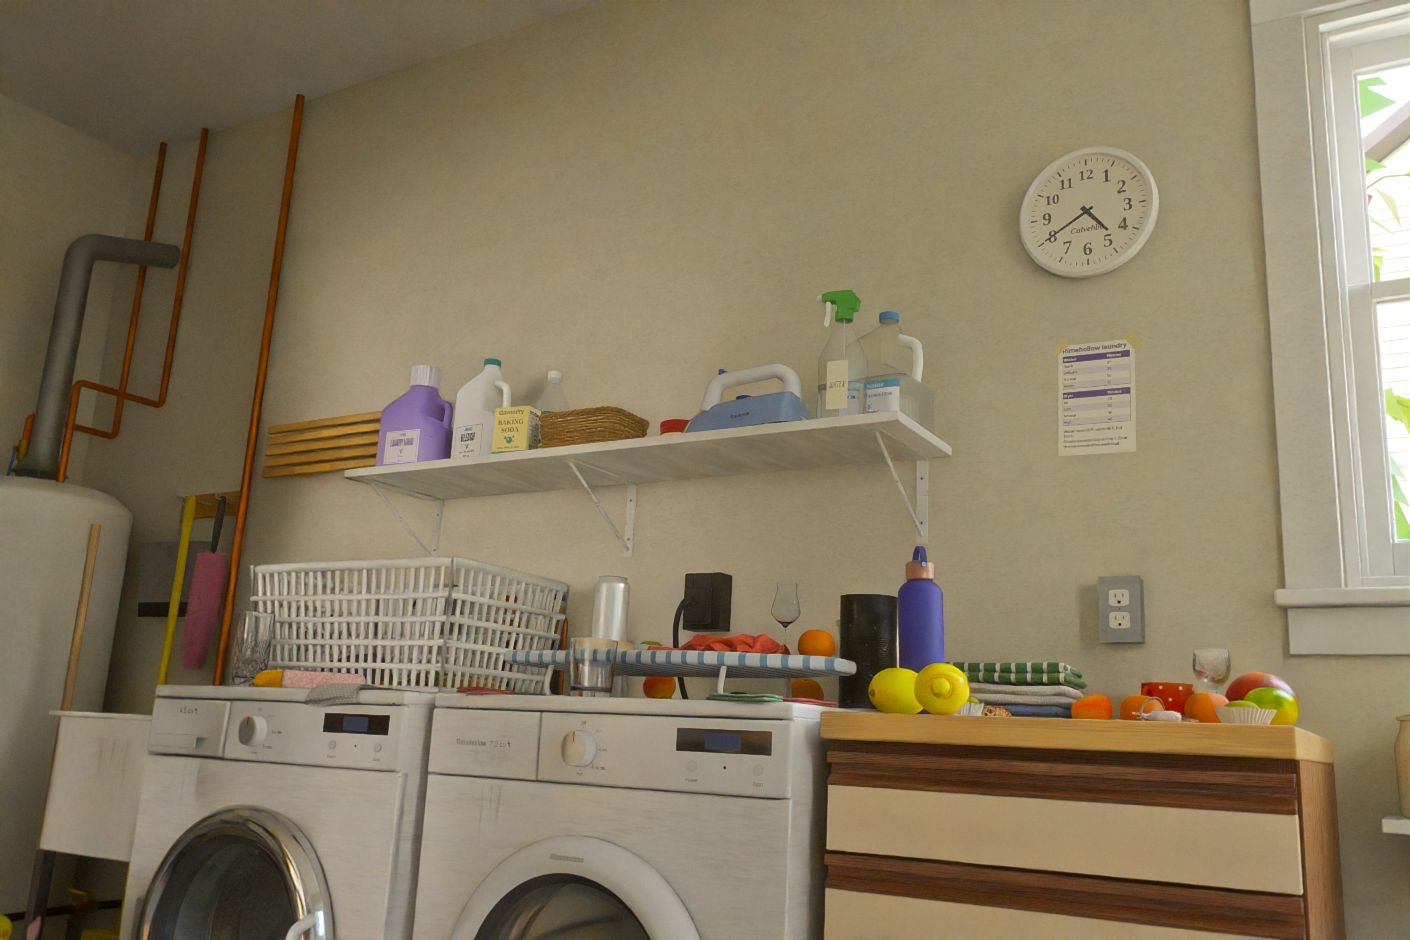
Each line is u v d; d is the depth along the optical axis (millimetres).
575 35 3119
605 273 2882
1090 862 1460
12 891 3032
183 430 3625
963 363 2345
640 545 2651
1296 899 1337
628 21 3030
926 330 2403
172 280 3834
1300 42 2126
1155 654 2042
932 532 2301
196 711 2248
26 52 3476
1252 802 1387
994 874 1511
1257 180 2129
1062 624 2134
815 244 2587
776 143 2702
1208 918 1387
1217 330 2108
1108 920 1435
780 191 2667
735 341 2640
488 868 1873
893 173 2524
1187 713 1659
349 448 3219
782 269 2617
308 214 3541
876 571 2343
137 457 3718
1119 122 2288
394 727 1980
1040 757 1538
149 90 3653
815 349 2528
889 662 2001
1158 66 2272
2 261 3681
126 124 3870
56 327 3493
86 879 3391
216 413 3559
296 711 2109
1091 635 2104
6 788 3048
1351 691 1879
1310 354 2003
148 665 3461
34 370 3742
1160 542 2078
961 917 1525
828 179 2607
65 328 3496
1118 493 2134
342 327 3346
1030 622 2164
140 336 3858
